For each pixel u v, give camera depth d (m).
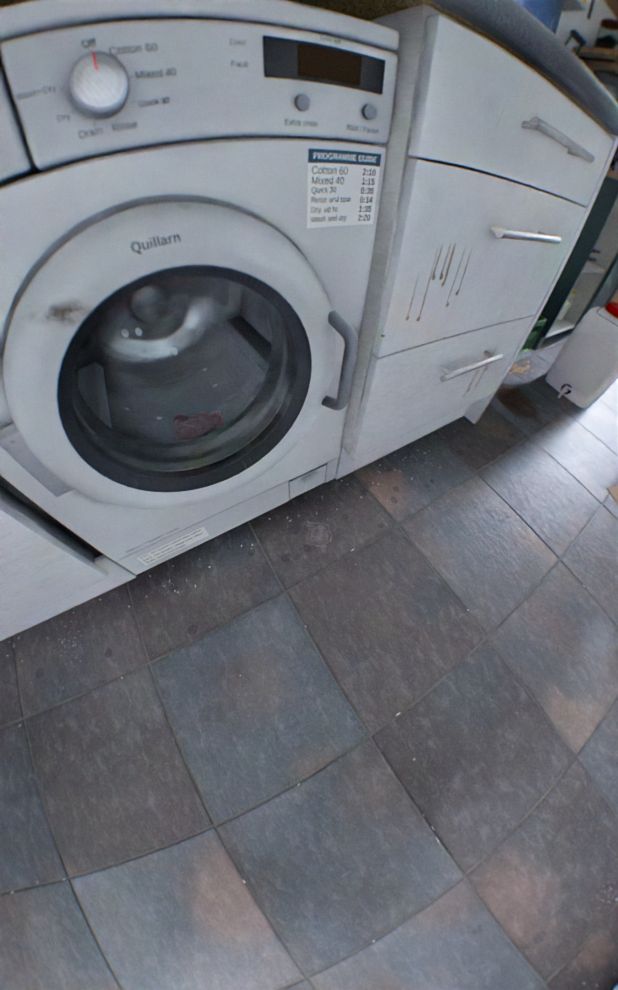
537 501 0.799
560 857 0.295
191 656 0.574
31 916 0.216
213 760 0.457
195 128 0.178
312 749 0.474
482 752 0.448
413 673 0.552
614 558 0.675
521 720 0.475
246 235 0.243
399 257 0.342
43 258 0.199
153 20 0.100
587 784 0.371
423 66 0.171
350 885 0.320
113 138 0.156
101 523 0.477
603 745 0.411
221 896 0.305
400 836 0.370
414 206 0.291
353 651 0.583
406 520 0.771
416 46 0.159
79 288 0.202
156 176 0.197
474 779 0.420
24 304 0.195
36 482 0.351
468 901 0.278
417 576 0.678
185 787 0.424
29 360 0.218
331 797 0.420
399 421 0.679
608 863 0.258
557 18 0.140
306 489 0.787
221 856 0.351
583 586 0.638
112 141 0.158
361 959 0.229
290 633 0.607
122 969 0.188
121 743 0.461
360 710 0.514
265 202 0.259
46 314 0.200
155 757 0.452
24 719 0.460
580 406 1.078
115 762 0.438
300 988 0.195
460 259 0.389
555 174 0.322
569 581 0.648
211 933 0.258
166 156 0.188
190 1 0.098
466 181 0.287
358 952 0.238
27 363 0.218
